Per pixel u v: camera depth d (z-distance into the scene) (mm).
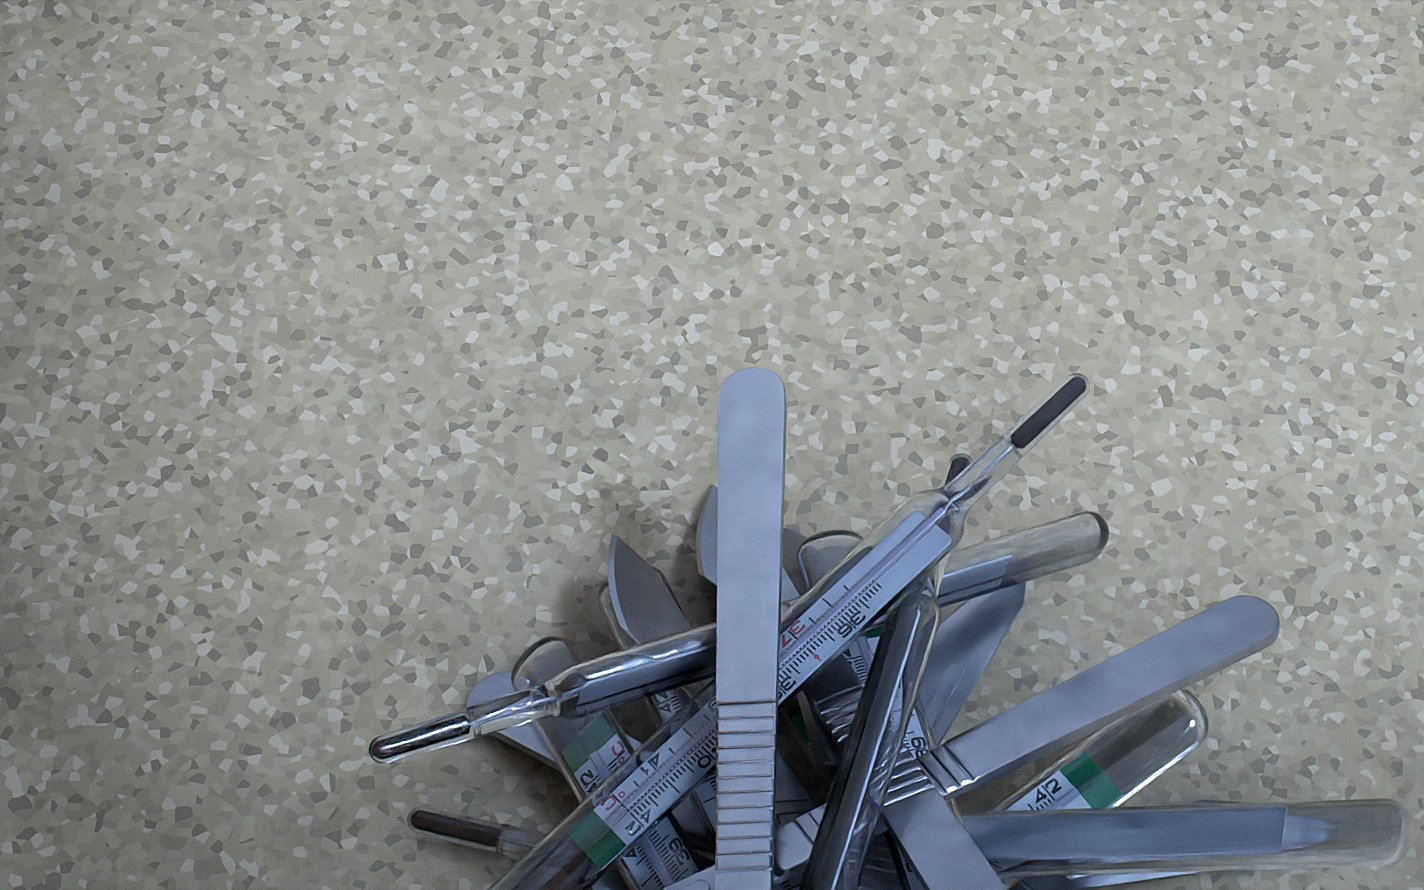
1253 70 714
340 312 662
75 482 636
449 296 666
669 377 659
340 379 653
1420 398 669
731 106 698
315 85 693
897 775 572
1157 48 715
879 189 689
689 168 688
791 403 658
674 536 639
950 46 711
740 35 709
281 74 694
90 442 641
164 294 662
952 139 697
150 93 689
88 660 615
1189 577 642
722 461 597
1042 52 712
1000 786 614
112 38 697
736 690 574
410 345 659
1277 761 621
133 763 604
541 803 605
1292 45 718
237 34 700
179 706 611
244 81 693
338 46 700
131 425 644
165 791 601
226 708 611
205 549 630
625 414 653
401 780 606
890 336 668
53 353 652
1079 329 672
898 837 560
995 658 629
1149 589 640
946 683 601
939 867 553
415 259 671
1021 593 614
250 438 644
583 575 632
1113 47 714
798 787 581
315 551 631
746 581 584
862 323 670
